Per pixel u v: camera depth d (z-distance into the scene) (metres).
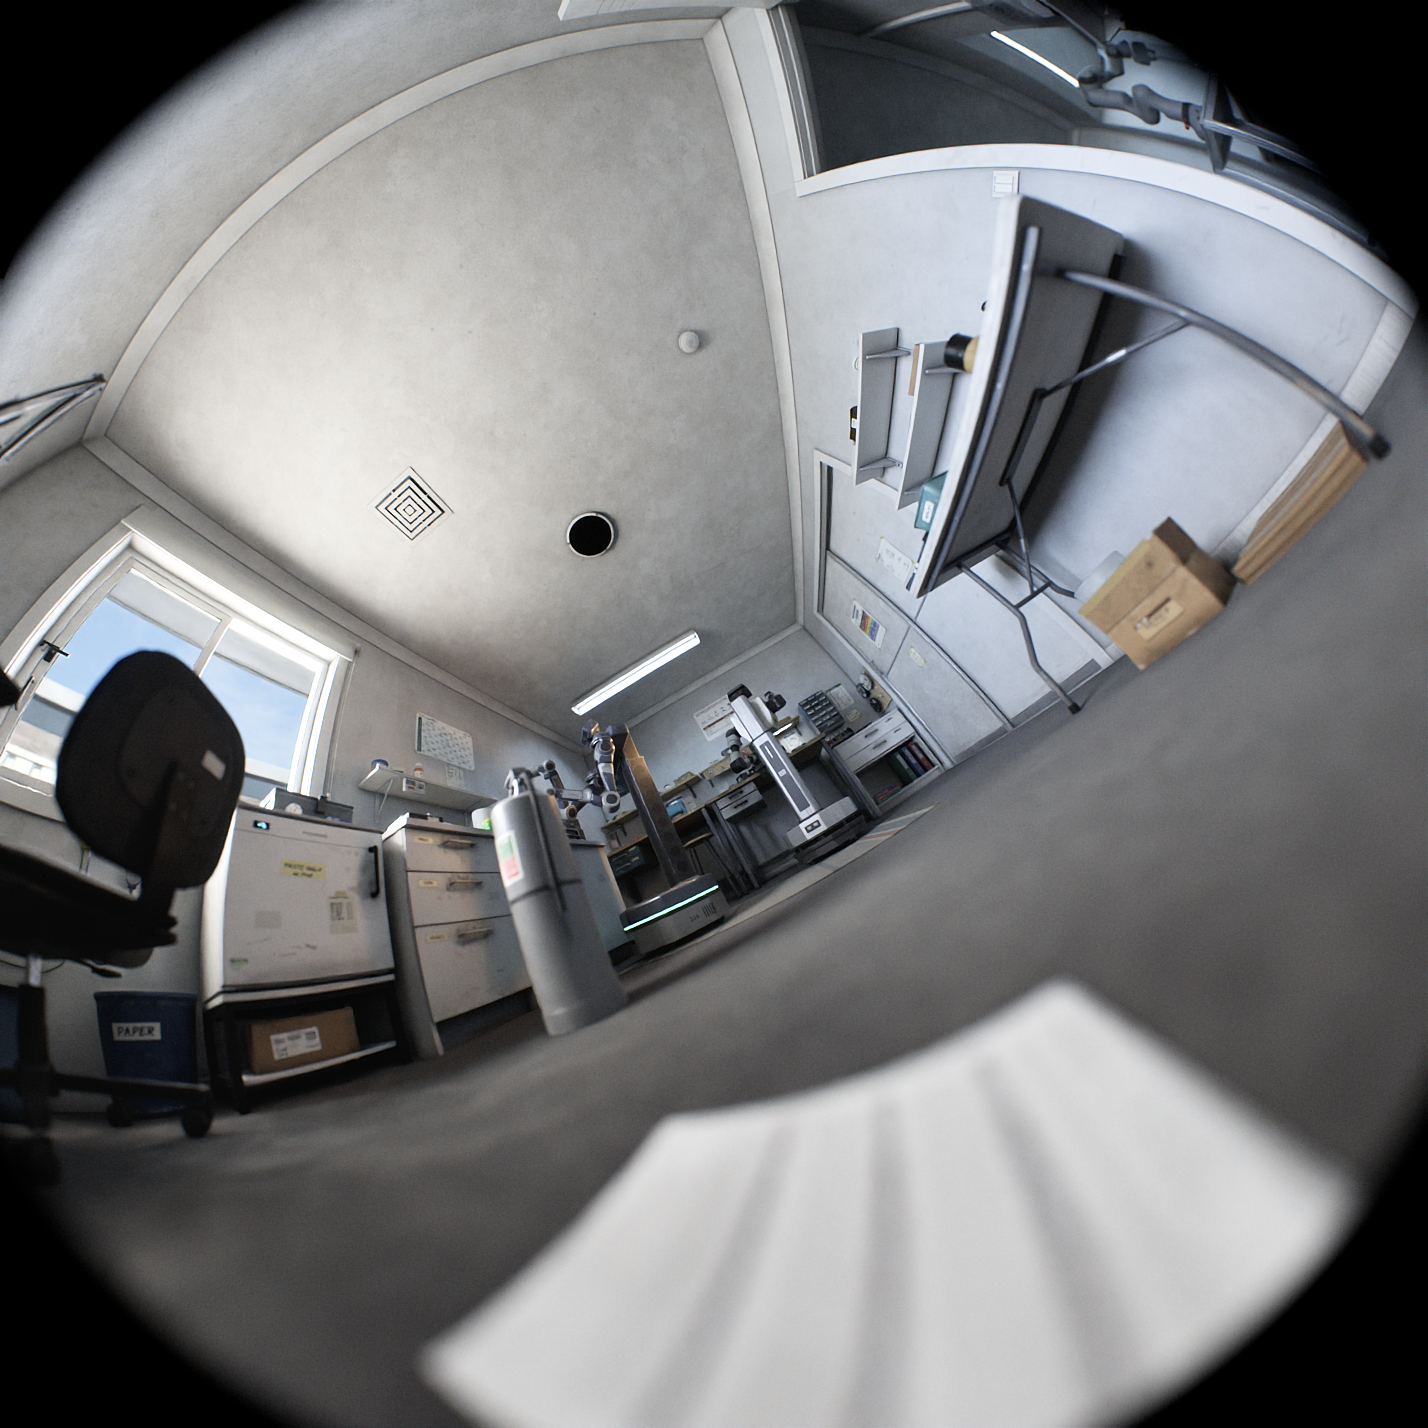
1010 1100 0.073
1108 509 0.642
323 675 1.347
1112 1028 0.067
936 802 1.203
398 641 1.869
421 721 1.886
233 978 0.296
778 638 4.016
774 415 1.784
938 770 2.607
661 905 1.299
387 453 1.065
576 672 3.011
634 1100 0.218
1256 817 0.066
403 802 1.476
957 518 0.794
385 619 1.705
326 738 1.171
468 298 0.726
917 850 0.674
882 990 0.236
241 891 0.408
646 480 1.868
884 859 0.816
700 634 3.384
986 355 0.396
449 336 0.819
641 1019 0.475
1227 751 0.118
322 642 1.281
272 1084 0.328
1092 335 0.327
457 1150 0.161
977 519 0.870
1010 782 0.640
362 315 0.560
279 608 1.060
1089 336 0.334
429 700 2.047
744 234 0.821
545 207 0.524
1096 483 0.632
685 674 3.844
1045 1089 0.067
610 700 3.595
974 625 1.621
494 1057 0.477
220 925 0.334
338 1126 0.186
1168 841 0.125
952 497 0.737
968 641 1.732
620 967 1.406
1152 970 0.072
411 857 0.881
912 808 1.583
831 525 2.354
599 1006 0.579
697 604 3.013
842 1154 0.093
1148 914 0.099
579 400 1.322
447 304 0.706
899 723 2.822
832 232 0.649
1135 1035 0.056
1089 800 0.274
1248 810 0.074
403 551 1.476
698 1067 0.247
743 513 2.384
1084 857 0.198
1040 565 1.014
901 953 0.282
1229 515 0.297
